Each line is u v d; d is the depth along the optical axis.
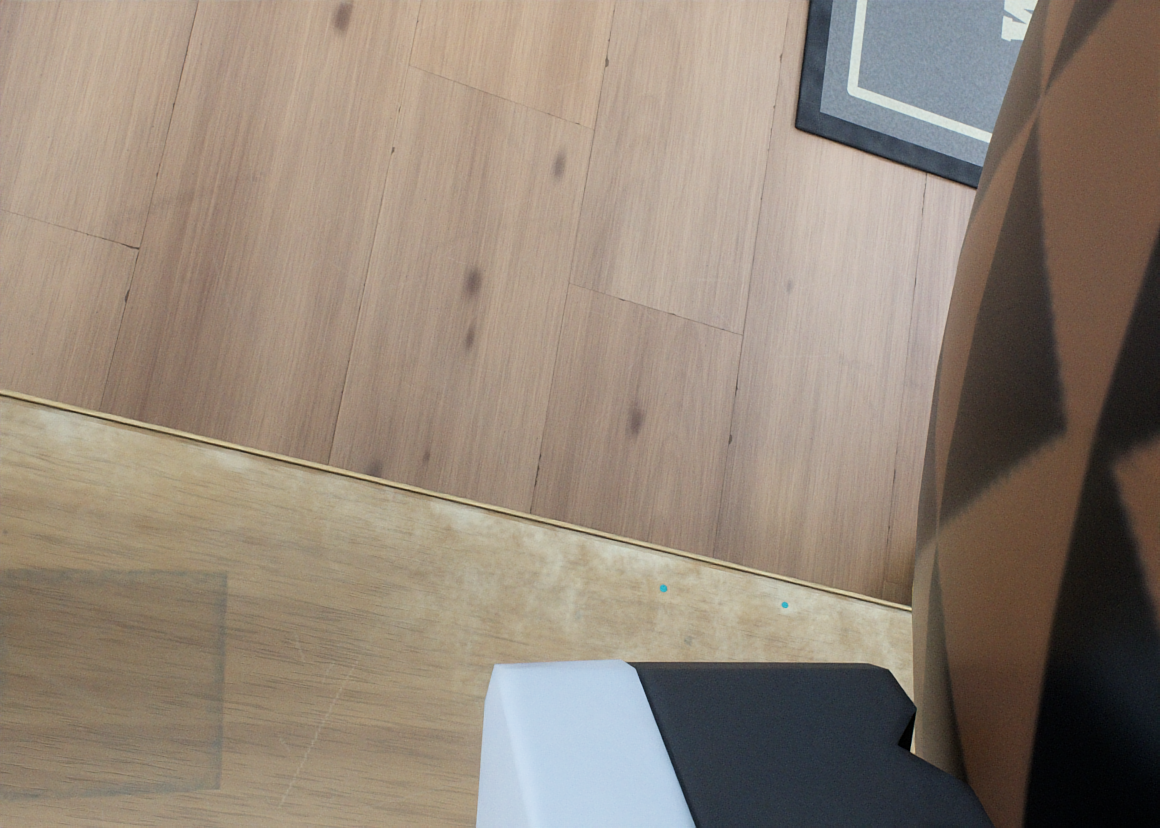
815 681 0.055
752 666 0.056
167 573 0.370
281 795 0.371
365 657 0.385
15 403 0.363
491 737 0.056
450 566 0.398
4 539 0.357
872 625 0.446
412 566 0.394
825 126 1.610
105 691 0.360
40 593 0.358
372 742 0.382
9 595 0.355
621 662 0.056
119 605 0.364
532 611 0.405
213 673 0.370
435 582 0.396
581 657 0.408
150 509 0.371
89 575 0.363
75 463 0.366
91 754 0.356
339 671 0.382
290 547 0.382
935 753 0.055
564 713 0.052
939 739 0.054
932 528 0.055
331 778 0.376
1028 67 0.053
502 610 0.402
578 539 0.414
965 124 1.685
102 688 0.360
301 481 0.387
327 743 0.377
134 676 0.363
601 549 0.416
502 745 0.053
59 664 0.357
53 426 0.366
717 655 0.424
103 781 0.356
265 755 0.371
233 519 0.378
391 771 0.382
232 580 0.375
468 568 0.400
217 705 0.369
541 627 0.405
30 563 0.358
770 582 0.435
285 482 0.385
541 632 0.405
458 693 0.393
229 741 0.368
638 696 0.053
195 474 0.377
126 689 0.362
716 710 0.053
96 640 0.361
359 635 0.385
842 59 1.634
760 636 0.431
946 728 0.053
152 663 0.365
